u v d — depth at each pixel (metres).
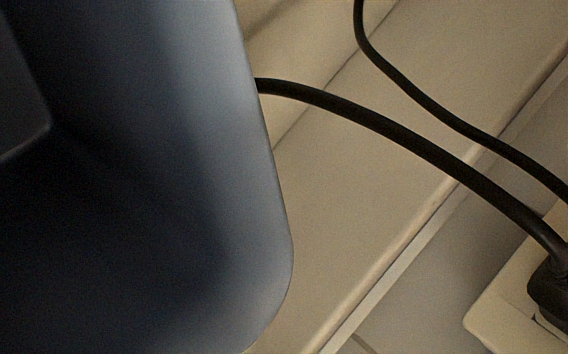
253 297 0.361
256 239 0.347
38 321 0.362
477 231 0.473
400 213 0.483
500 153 0.372
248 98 0.298
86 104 0.371
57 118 0.421
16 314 0.365
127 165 0.383
